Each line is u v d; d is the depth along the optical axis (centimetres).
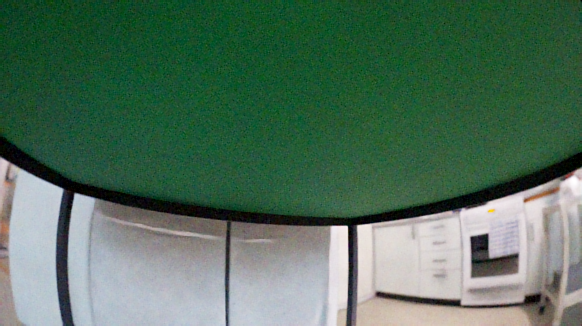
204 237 66.0
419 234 148.3
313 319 74.8
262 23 5.7
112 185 34.0
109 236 46.6
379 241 189.9
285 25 5.8
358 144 15.1
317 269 84.9
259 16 5.4
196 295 56.7
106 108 9.0
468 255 98.0
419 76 7.4
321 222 73.8
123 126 11.5
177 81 8.2
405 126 11.9
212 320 55.5
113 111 9.5
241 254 70.9
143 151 16.3
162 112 10.6
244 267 69.6
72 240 38.2
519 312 35.3
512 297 49.2
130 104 9.2
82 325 26.4
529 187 20.8
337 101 10.2
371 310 138.4
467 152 14.8
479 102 7.8
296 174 22.9
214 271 63.4
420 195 36.3
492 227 82.2
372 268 186.1
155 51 6.1
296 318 71.5
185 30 5.5
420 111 10.1
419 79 7.6
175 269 56.4
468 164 18.0
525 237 56.3
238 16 5.3
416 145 14.5
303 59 7.4
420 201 44.5
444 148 14.6
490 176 22.8
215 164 20.0
